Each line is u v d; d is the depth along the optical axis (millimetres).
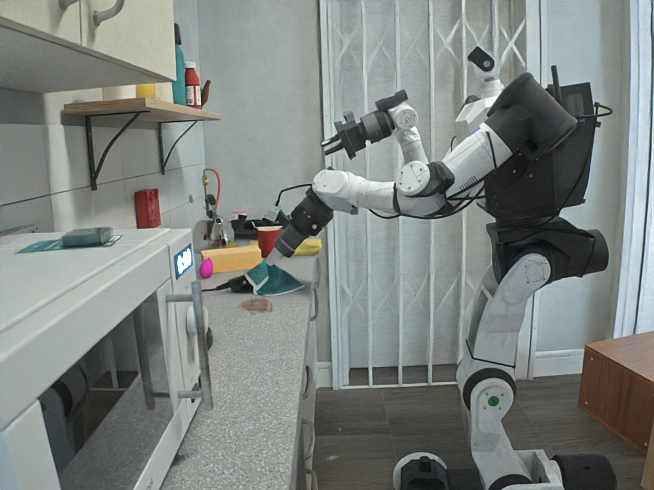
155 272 562
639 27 2211
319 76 2361
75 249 579
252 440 651
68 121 1116
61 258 538
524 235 1203
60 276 459
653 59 2330
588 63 2339
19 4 451
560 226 1191
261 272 1303
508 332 1267
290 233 1256
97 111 1093
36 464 302
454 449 2050
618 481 1743
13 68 681
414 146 1505
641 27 2209
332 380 2649
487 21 2480
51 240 645
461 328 2555
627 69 2288
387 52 2308
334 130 2364
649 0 2193
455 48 2509
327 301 2579
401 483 1631
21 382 296
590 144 1102
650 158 2429
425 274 2744
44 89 943
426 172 1032
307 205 1245
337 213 2486
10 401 282
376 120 1455
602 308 2588
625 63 2306
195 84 1612
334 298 2520
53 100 1046
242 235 2142
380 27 2490
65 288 420
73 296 400
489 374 1274
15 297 393
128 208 1462
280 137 2418
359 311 2786
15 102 901
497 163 1007
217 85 2369
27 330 322
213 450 629
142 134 1586
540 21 2258
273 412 722
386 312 2787
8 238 684
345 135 1472
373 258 2727
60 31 537
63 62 682
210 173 2452
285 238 1260
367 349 2831
